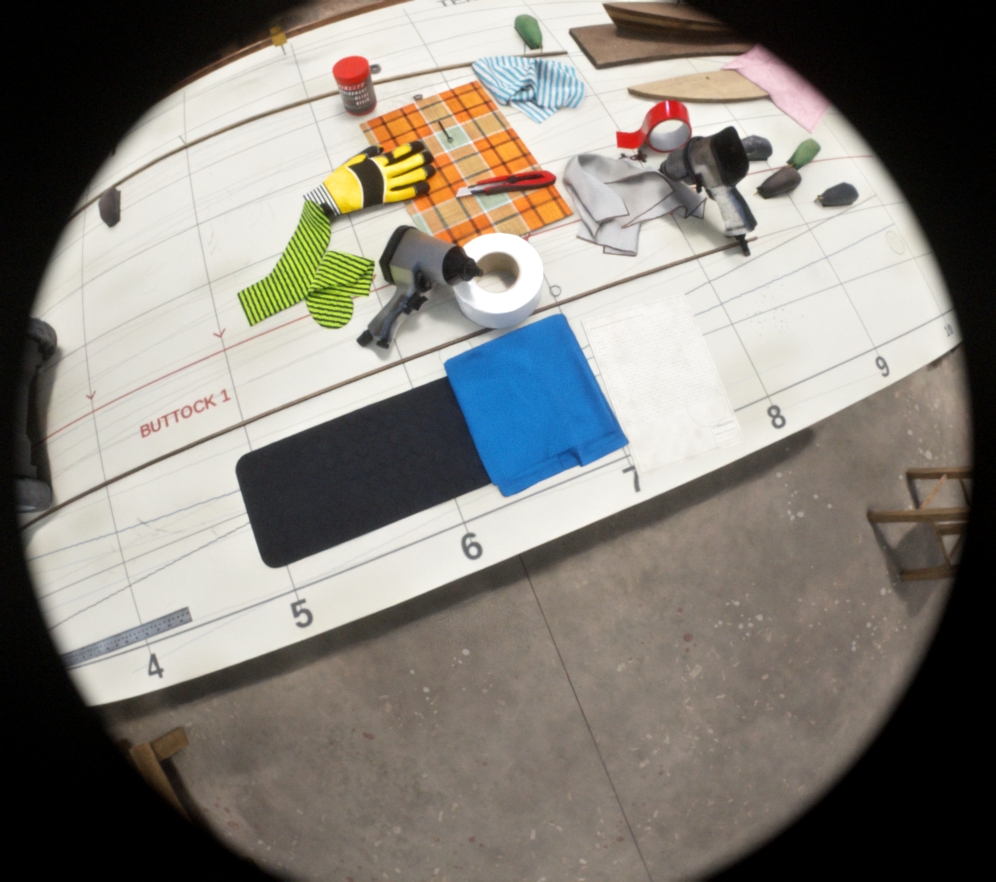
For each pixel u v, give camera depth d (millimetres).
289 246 756
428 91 832
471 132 809
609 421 698
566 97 810
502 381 710
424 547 680
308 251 755
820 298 771
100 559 662
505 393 708
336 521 678
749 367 742
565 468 703
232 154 800
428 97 824
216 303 742
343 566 672
